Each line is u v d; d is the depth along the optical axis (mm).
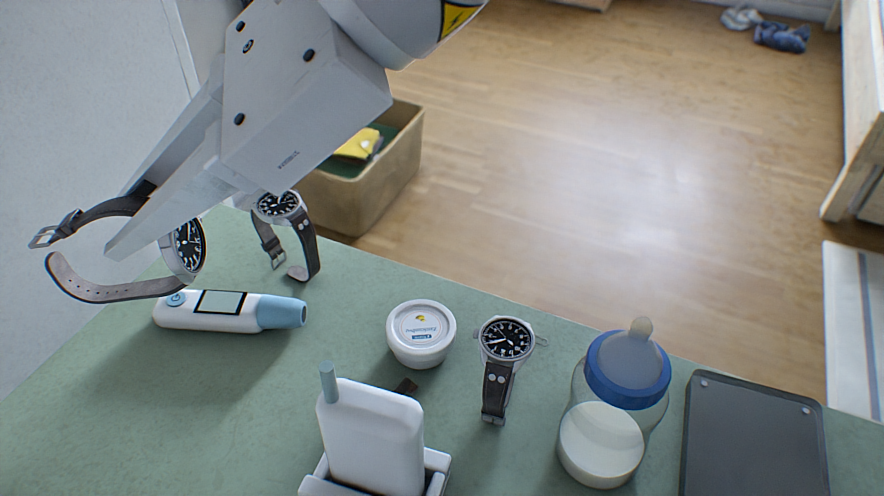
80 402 527
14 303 579
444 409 525
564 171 2073
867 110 1763
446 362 559
